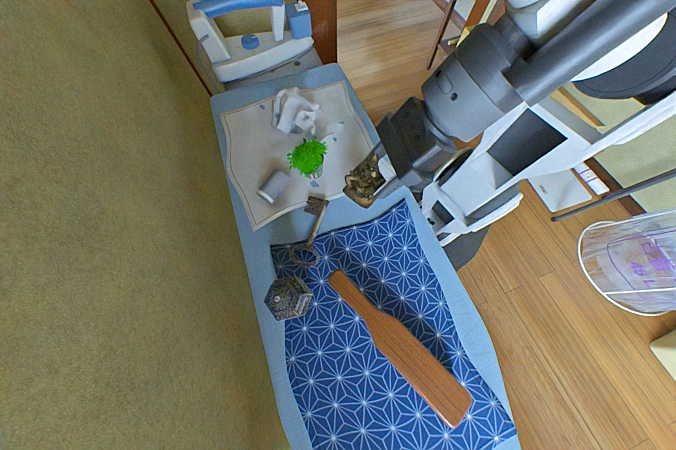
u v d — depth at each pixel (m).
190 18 0.437
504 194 0.504
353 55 1.724
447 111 0.222
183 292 0.292
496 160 0.495
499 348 0.997
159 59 0.473
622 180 1.215
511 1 0.176
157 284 0.254
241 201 0.414
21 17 0.206
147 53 0.428
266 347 0.328
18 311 0.138
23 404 0.127
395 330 0.297
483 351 0.323
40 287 0.152
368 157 0.347
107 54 0.309
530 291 1.084
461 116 0.219
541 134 0.388
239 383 0.345
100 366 0.171
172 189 0.350
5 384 0.123
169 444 0.202
